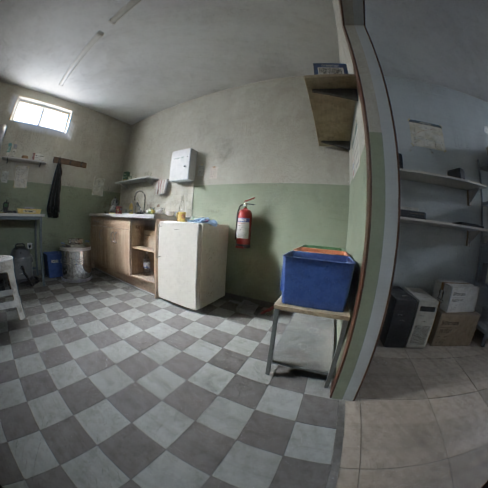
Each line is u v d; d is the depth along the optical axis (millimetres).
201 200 2380
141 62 1532
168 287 1882
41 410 348
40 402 384
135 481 262
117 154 2973
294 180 1901
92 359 851
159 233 1911
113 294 1898
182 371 964
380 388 759
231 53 1530
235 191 2181
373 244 709
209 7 913
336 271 865
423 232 1368
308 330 1374
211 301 1983
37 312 1072
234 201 2189
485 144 880
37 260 1867
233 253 2212
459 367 637
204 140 2349
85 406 513
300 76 1787
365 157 827
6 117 1020
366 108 677
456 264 1190
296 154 1878
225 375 977
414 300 1080
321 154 1771
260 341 1379
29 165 1590
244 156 2122
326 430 565
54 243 2126
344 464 364
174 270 1835
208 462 423
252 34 1245
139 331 1305
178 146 2540
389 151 655
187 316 1692
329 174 1750
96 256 2606
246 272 2151
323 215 1794
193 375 945
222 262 2129
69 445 277
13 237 1500
